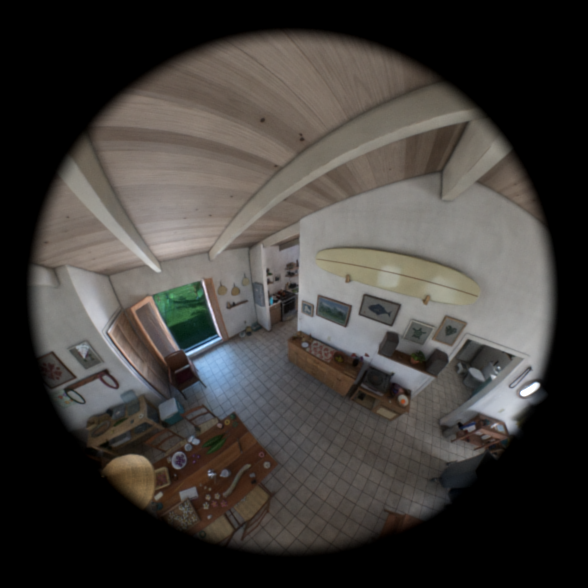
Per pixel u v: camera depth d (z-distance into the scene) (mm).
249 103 247
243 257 3424
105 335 813
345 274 1782
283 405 2056
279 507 537
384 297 1565
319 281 2241
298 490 755
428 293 1091
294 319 4865
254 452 921
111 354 843
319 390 2347
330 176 949
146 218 702
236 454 867
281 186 836
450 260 882
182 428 1312
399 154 574
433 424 1142
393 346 1428
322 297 2274
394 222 1196
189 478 481
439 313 1087
